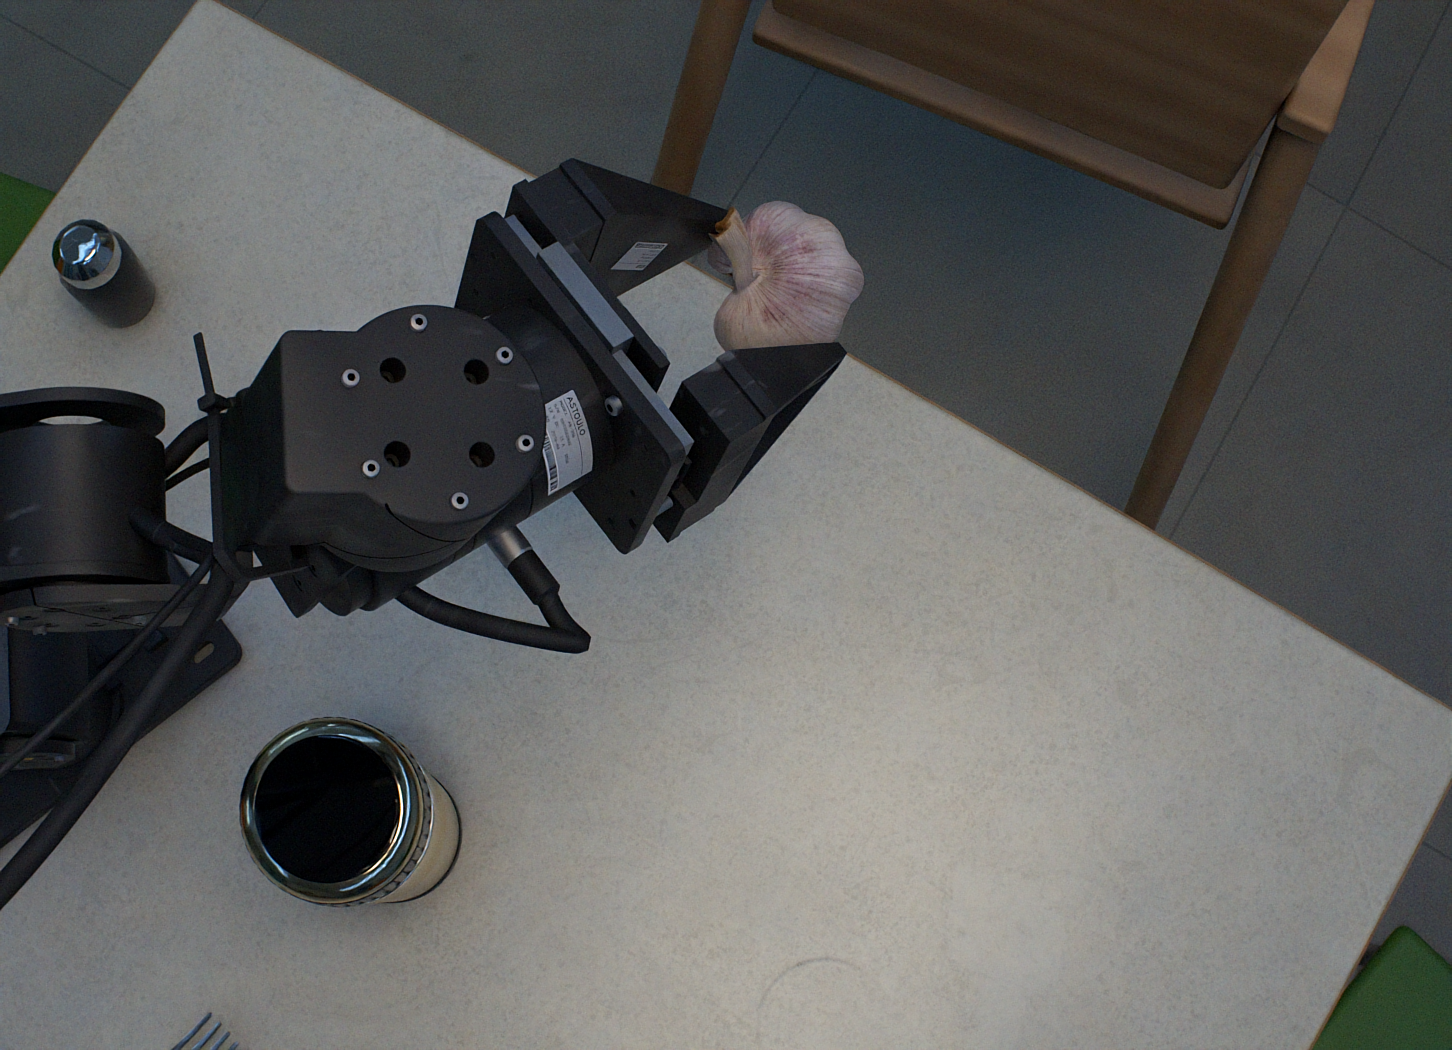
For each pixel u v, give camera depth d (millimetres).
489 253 627
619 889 967
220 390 1026
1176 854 968
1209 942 958
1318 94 1041
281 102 1062
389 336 516
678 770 980
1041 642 993
